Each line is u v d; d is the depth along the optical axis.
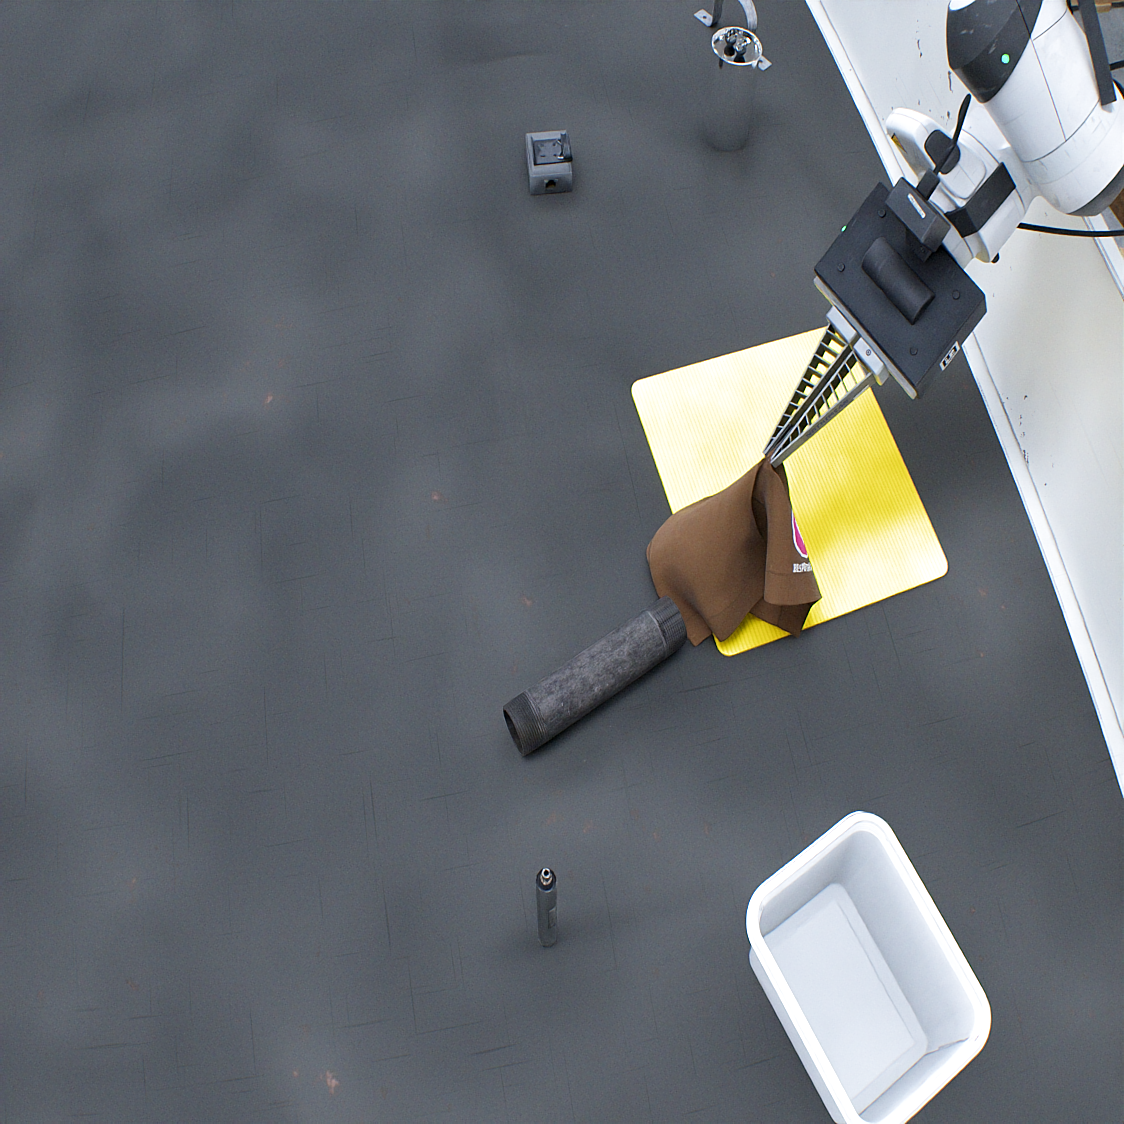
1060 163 0.697
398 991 0.833
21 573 1.004
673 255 1.184
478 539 1.021
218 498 1.042
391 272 1.173
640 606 0.989
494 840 0.891
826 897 0.866
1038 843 0.881
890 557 1.009
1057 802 0.897
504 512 1.034
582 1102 0.795
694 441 1.068
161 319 1.148
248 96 1.318
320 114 1.297
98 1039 0.805
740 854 0.884
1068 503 0.979
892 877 0.791
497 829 0.895
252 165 1.257
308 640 0.973
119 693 0.947
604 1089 0.799
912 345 0.817
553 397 1.095
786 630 0.968
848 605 0.986
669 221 1.208
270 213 1.219
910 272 0.814
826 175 1.247
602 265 1.176
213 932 0.851
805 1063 0.805
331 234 1.201
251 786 0.910
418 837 0.892
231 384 1.106
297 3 1.409
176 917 0.856
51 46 1.398
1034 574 1.002
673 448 1.064
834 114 1.299
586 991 0.834
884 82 1.250
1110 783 0.903
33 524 1.029
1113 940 0.837
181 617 0.983
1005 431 1.080
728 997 0.831
